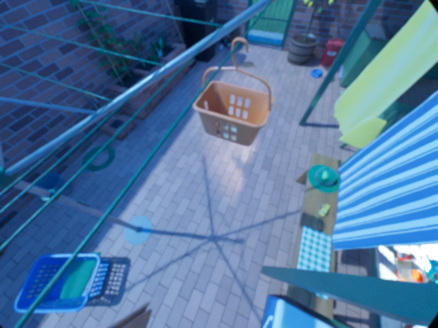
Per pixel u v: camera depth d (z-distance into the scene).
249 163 2.268
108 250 1.739
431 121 0.515
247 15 0.529
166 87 2.954
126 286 1.574
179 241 1.774
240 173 2.191
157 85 2.727
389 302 0.405
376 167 0.653
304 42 3.285
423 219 0.433
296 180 2.074
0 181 0.672
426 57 0.622
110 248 1.749
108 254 1.720
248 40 3.984
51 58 1.773
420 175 0.487
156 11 2.748
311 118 2.693
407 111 1.688
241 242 1.756
